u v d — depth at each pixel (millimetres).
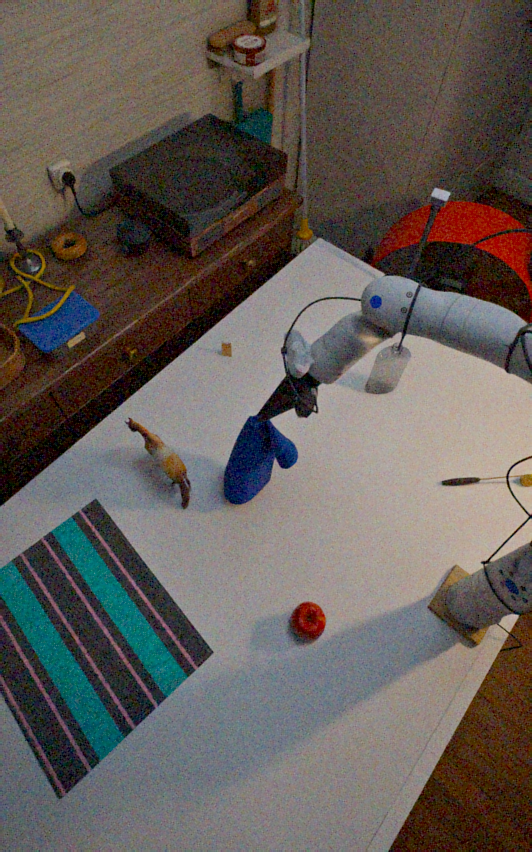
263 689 994
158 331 1466
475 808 1475
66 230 1509
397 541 1147
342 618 1062
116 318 1329
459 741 1560
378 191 2086
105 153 1506
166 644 1032
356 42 1747
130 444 1276
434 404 1338
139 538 1150
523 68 2120
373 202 2139
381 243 1982
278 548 1138
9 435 1249
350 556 1129
